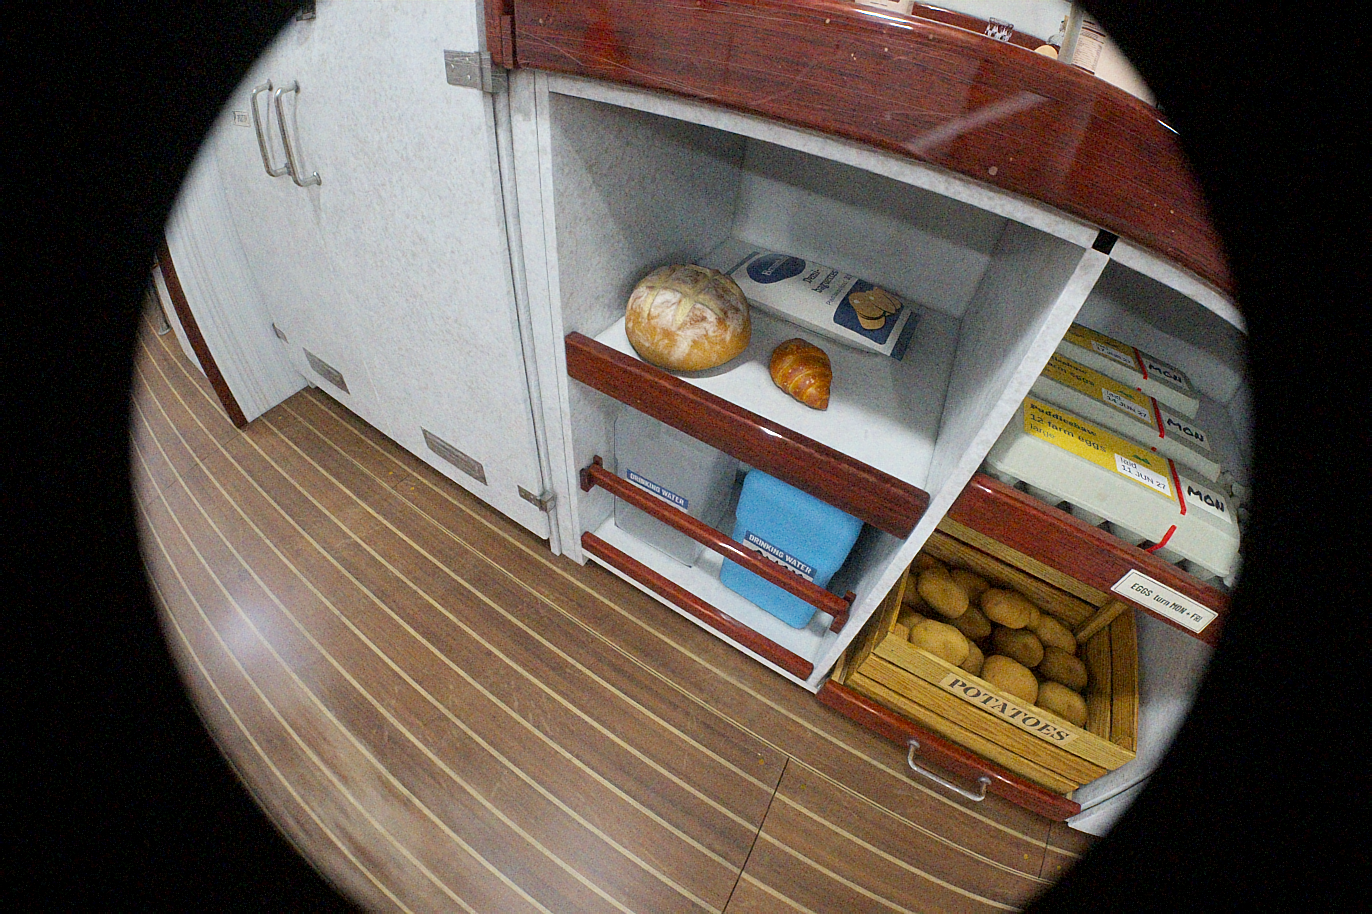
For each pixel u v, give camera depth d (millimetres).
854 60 305
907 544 554
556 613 956
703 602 889
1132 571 422
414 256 671
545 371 715
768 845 718
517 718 813
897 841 731
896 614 700
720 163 855
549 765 768
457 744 769
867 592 654
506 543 1052
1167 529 423
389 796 696
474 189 541
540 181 529
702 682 895
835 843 726
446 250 627
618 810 734
